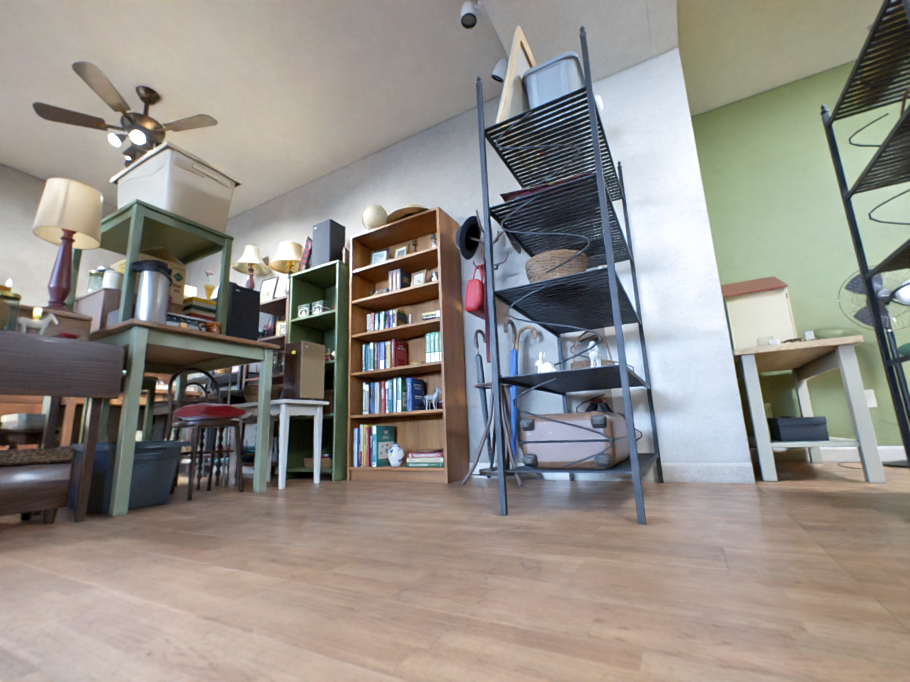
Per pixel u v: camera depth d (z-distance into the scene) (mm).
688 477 2077
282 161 3653
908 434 1519
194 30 2457
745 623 618
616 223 1868
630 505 1548
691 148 2327
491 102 3060
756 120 3255
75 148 3389
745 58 2954
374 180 3538
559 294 1723
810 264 2946
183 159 2395
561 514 1440
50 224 1950
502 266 2799
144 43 2525
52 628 699
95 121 2707
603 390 2354
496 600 739
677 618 643
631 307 1897
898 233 2742
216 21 2410
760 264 3093
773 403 2925
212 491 2509
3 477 1546
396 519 1470
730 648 553
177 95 2913
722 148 3343
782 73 3096
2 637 674
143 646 624
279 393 2938
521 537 1158
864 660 513
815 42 2851
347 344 3051
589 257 2274
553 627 631
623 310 2001
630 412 1311
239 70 2736
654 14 2250
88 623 713
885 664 503
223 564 1021
